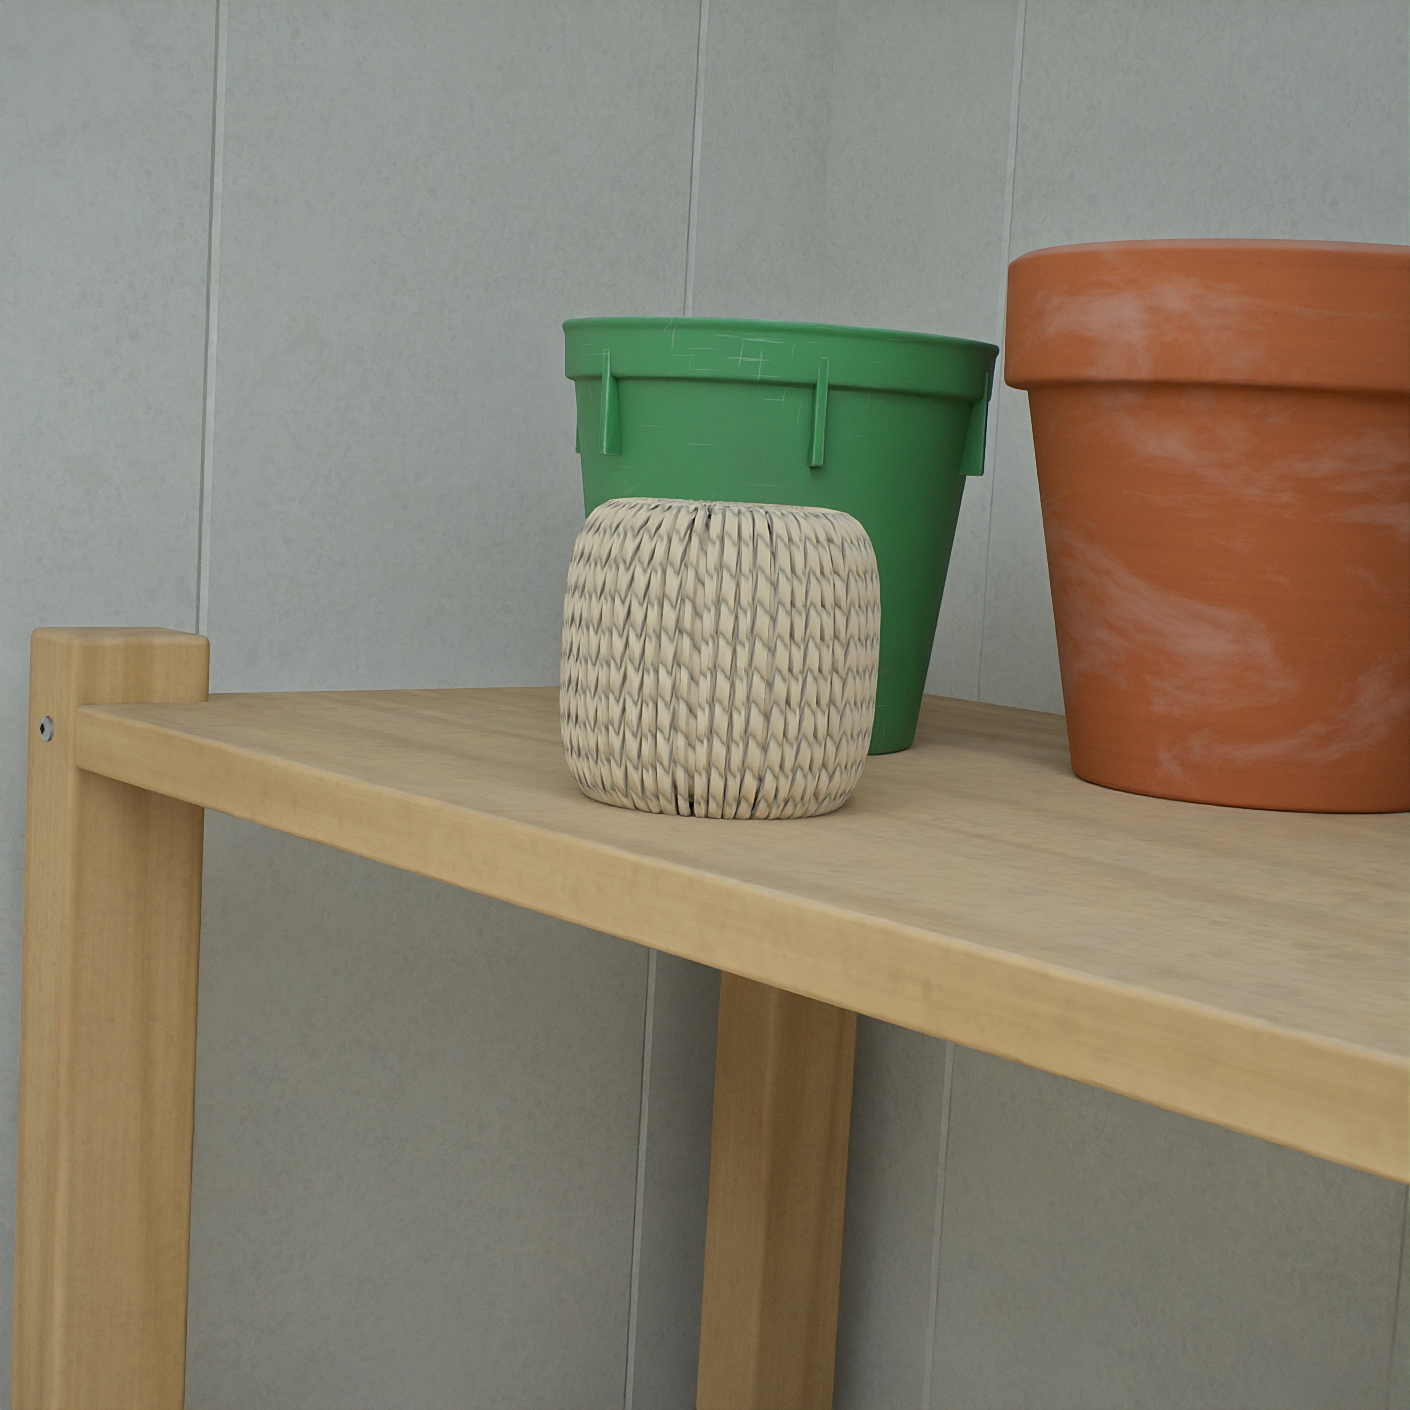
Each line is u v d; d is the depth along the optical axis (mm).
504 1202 911
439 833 545
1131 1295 844
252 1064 834
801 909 448
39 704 714
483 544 869
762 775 538
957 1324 912
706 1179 976
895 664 676
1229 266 572
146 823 715
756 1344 903
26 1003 727
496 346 863
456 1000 886
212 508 798
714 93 912
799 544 535
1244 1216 804
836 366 639
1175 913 455
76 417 764
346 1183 865
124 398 774
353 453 830
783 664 533
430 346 845
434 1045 882
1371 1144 351
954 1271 912
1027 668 875
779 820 545
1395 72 747
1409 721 608
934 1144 919
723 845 505
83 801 702
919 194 913
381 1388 885
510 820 525
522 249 865
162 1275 737
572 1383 944
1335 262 565
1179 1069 379
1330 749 603
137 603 785
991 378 685
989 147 884
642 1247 959
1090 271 597
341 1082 858
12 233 743
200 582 801
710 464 649
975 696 898
